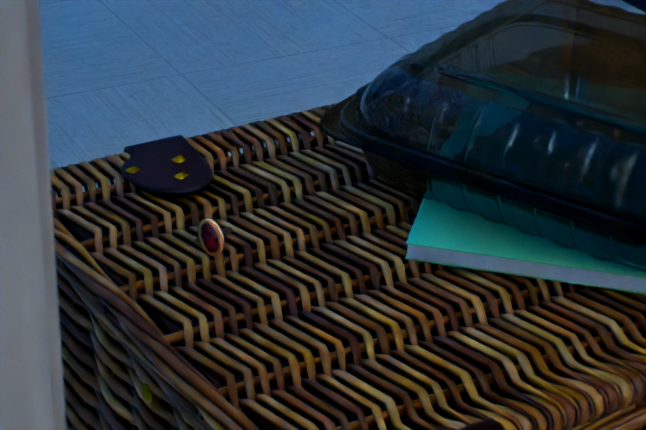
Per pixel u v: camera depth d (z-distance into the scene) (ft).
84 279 2.479
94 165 2.806
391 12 5.320
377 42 5.077
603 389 2.231
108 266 2.516
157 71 4.812
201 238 2.531
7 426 0.949
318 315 2.456
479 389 2.272
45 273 0.955
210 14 5.250
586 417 2.205
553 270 2.498
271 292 2.445
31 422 0.959
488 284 2.490
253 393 2.216
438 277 2.511
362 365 2.298
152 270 2.562
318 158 2.884
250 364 2.274
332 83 4.772
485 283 2.493
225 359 2.280
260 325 2.374
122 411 2.584
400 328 2.405
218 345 2.330
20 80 0.855
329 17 5.260
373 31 5.161
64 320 2.712
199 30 5.120
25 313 0.921
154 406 2.427
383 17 5.276
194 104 4.604
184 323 2.357
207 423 2.249
